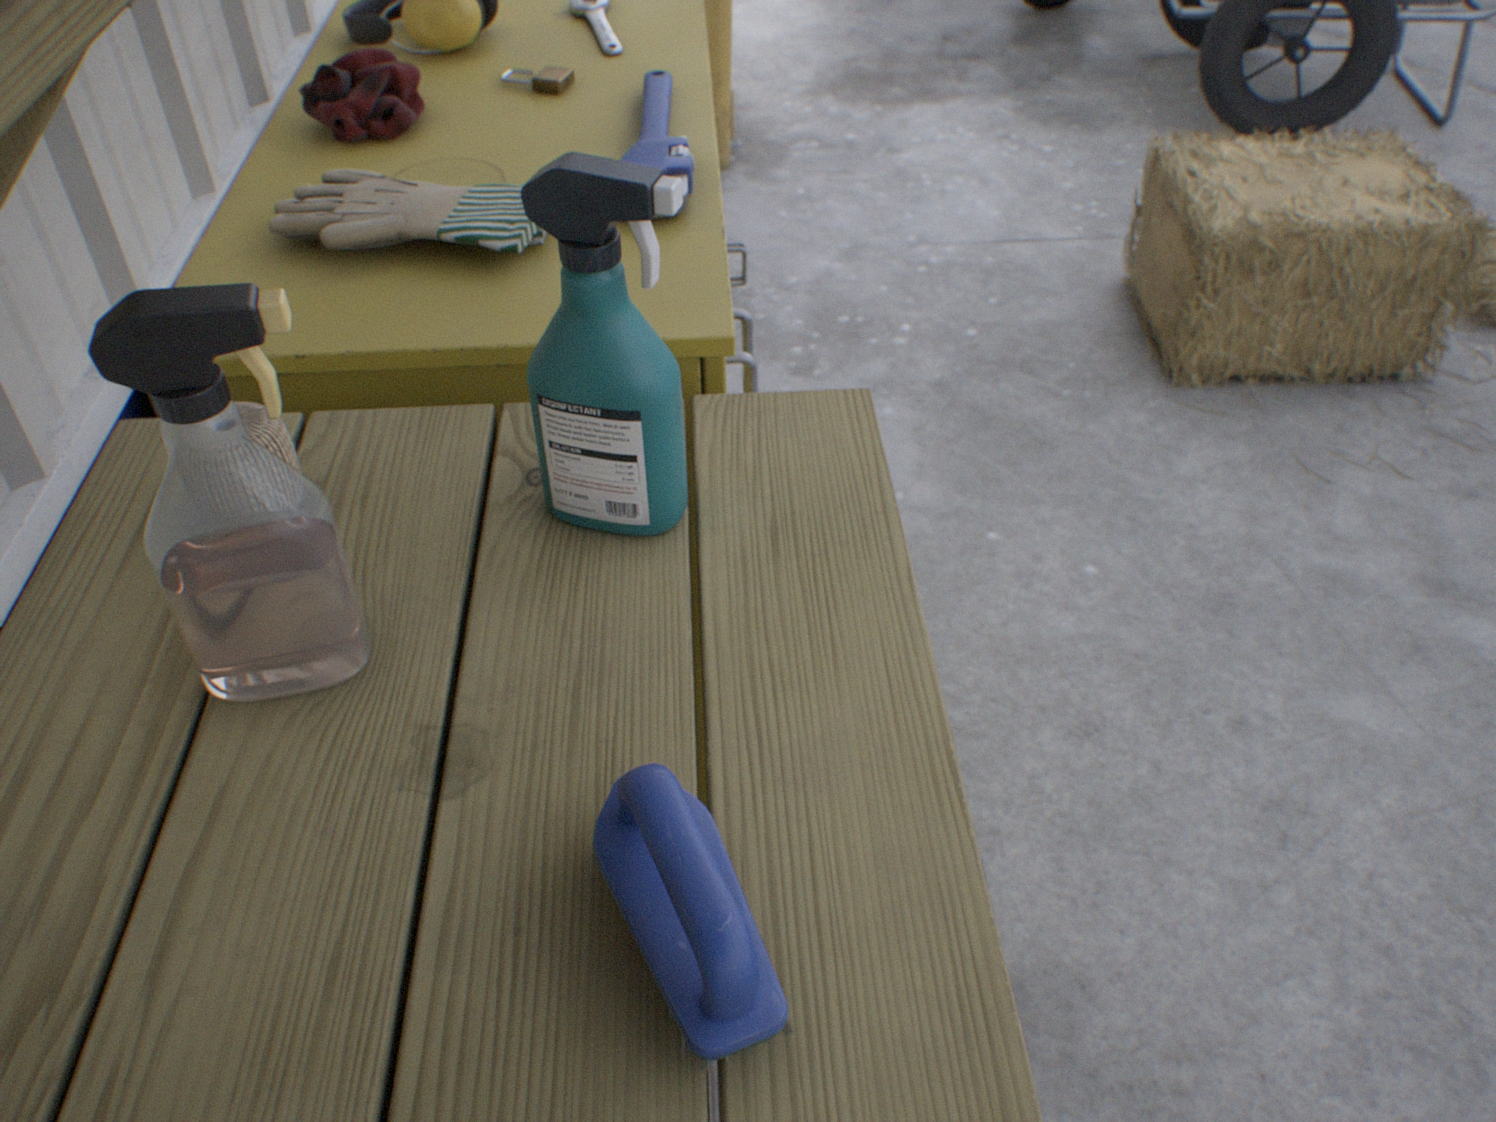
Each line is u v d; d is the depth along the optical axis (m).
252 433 0.838
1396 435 2.444
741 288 2.914
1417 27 4.153
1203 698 1.937
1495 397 2.536
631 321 0.773
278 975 0.615
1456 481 2.333
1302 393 2.557
